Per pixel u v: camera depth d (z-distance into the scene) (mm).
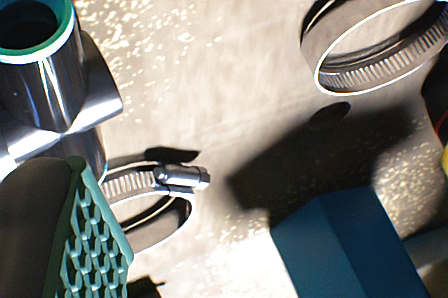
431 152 538
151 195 456
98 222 159
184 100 398
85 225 152
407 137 510
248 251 556
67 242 146
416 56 442
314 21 384
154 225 470
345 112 463
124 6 334
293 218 532
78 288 147
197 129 421
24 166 156
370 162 519
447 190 596
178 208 462
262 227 536
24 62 285
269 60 398
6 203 152
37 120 313
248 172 474
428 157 543
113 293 162
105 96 322
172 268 535
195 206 483
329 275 516
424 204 601
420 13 412
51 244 146
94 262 156
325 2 378
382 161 523
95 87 319
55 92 302
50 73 293
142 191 419
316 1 376
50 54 286
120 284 165
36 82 294
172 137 419
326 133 471
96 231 158
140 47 357
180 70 379
